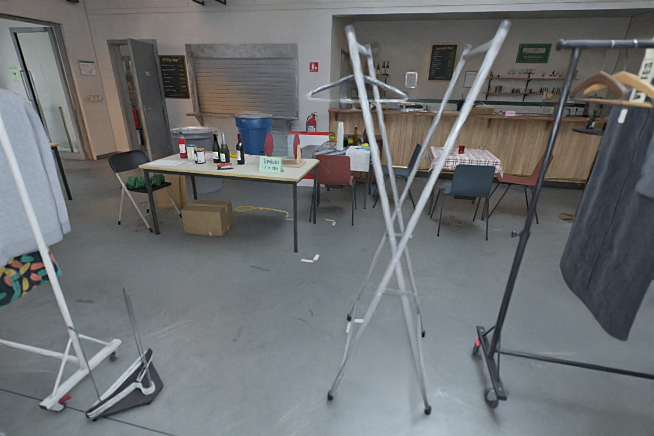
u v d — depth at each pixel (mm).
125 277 2689
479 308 2408
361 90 1134
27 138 1453
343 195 4774
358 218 3970
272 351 1983
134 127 6849
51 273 1482
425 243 3380
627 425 1592
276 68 5635
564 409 1665
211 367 1863
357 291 2574
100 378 1780
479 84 1017
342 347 2025
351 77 1349
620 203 1346
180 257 3011
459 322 2261
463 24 6835
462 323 2252
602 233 1439
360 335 1488
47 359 1892
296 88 5642
